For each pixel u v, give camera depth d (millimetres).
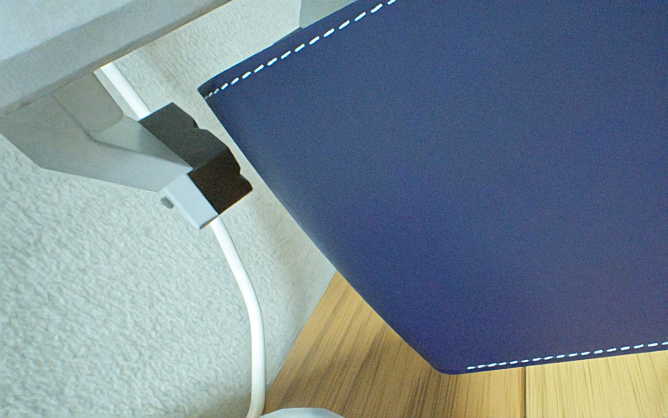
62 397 172
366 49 69
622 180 76
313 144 80
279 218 312
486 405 157
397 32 67
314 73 72
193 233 247
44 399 167
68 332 180
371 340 228
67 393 173
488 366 116
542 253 88
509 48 66
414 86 71
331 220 90
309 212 90
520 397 154
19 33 50
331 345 244
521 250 88
